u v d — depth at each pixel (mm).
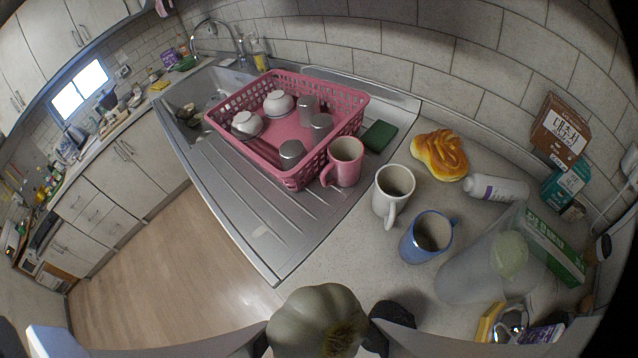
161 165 1381
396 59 465
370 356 192
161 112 929
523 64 196
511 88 249
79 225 952
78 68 945
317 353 52
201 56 1508
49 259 708
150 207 1432
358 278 290
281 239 372
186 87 1195
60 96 931
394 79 513
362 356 195
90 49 944
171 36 1425
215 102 1233
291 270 326
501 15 181
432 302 221
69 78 915
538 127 187
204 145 632
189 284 1083
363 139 488
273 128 602
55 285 794
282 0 594
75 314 797
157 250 1296
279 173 358
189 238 1333
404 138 468
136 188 1282
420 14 330
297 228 381
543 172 232
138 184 1285
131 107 1106
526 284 143
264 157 529
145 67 1394
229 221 422
